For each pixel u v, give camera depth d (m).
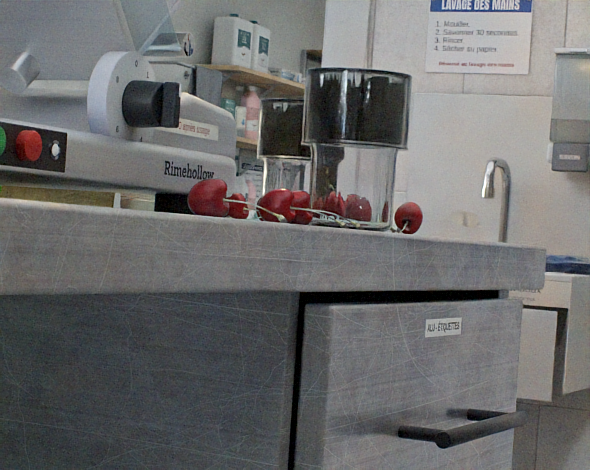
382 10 3.201
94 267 0.706
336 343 0.979
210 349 0.985
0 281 0.639
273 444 0.965
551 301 2.651
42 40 1.069
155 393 1.000
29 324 1.039
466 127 3.107
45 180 1.024
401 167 3.175
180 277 0.783
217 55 7.650
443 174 3.124
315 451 0.971
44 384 1.033
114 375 1.012
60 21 1.052
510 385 1.352
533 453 3.049
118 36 1.042
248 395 0.973
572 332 2.665
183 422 0.991
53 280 0.676
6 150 0.905
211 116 1.164
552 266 2.940
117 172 1.024
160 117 1.043
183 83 7.571
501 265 1.303
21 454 1.039
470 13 3.121
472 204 3.098
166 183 1.089
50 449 1.030
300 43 8.809
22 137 0.913
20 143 0.912
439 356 1.168
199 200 0.968
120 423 1.009
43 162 0.941
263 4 8.335
